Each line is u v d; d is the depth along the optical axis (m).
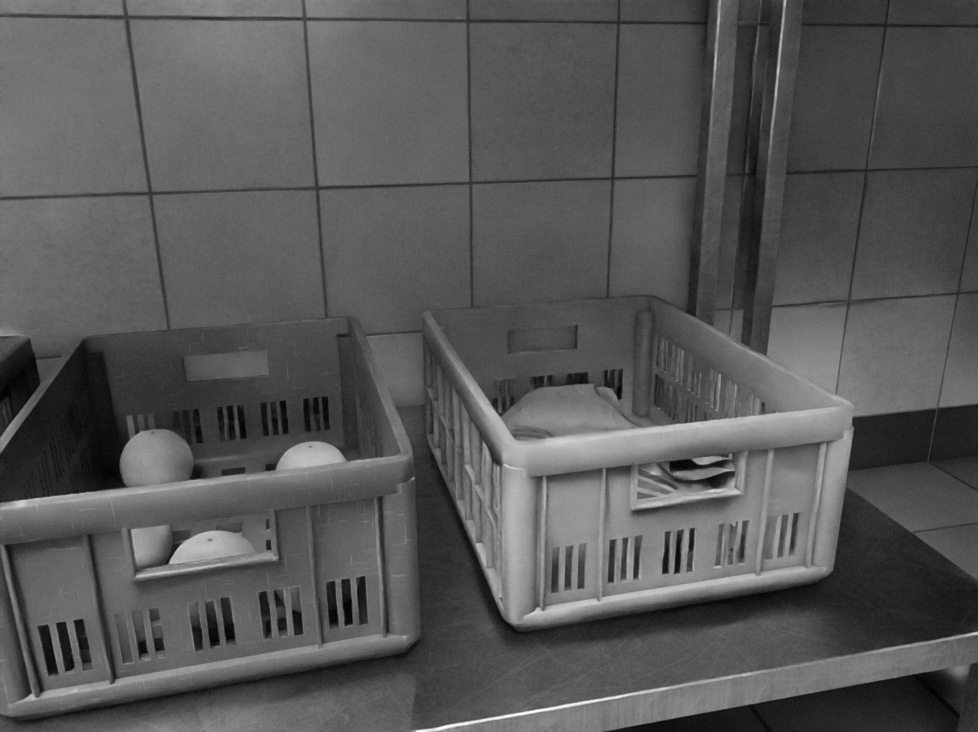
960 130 1.219
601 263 1.153
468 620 0.674
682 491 0.768
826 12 1.116
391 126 1.032
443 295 1.115
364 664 0.623
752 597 0.702
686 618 0.674
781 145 1.096
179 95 0.967
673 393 0.976
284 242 1.045
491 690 0.595
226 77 0.972
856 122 1.176
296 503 0.563
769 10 1.097
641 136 1.110
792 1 1.039
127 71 0.946
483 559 0.717
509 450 0.601
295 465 0.785
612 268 1.159
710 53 1.060
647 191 1.136
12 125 0.937
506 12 1.021
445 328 0.965
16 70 0.921
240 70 0.973
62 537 0.534
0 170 0.948
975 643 0.656
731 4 1.033
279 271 1.055
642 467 0.802
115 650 0.568
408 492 0.584
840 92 1.156
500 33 1.027
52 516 0.522
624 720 0.596
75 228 0.985
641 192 1.134
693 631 0.658
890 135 1.195
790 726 0.825
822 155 1.180
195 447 0.931
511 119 1.063
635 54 1.074
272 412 1.111
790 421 0.647
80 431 0.814
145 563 0.686
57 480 0.726
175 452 0.838
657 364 1.018
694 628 0.662
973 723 0.705
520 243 1.117
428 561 0.758
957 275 1.297
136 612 0.668
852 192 1.209
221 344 0.903
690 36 1.083
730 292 1.214
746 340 1.191
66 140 0.954
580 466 0.612
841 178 1.198
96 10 0.921
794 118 1.152
